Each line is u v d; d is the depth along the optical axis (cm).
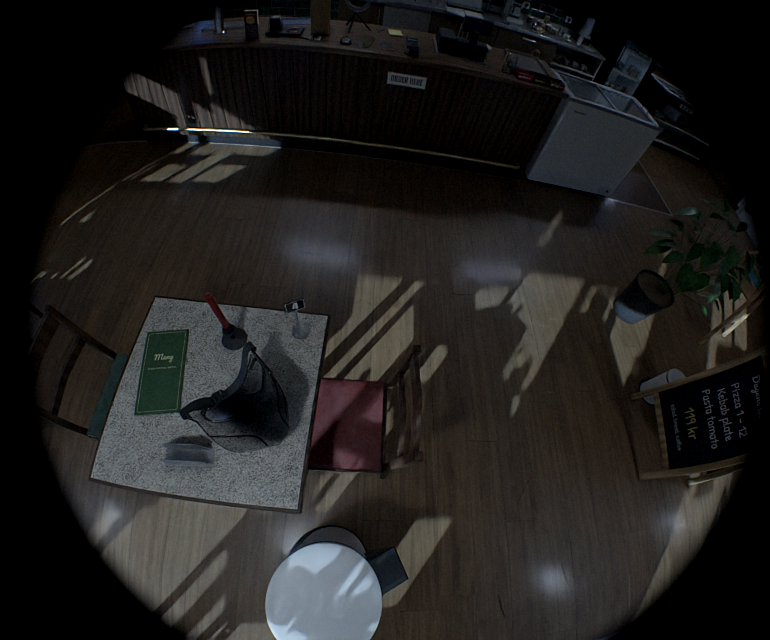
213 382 107.1
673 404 184.0
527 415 198.0
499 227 274.7
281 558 144.5
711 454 151.5
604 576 158.4
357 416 136.8
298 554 91.7
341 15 308.8
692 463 160.3
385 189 275.5
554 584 154.4
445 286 235.6
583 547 165.2
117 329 182.8
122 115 284.6
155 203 233.0
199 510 147.8
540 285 250.5
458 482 173.7
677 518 178.4
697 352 246.3
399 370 126.6
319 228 243.5
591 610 148.9
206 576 134.7
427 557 154.1
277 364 113.6
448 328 219.0
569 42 327.7
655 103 369.3
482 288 239.9
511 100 241.0
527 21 336.5
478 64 226.4
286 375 112.3
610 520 173.9
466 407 194.6
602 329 239.8
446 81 230.4
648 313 227.8
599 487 182.6
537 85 225.6
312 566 90.3
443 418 189.3
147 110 236.5
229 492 92.5
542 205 299.9
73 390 161.3
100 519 135.0
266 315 121.8
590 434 198.0
